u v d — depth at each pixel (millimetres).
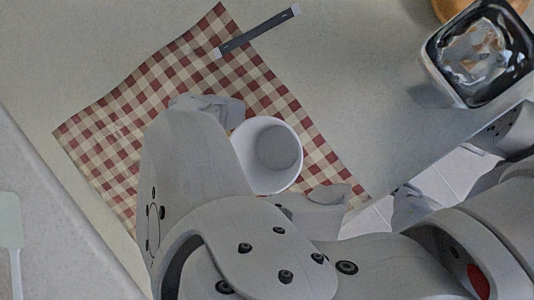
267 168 465
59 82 522
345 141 457
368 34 437
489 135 639
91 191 533
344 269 127
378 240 141
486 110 423
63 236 611
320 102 457
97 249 604
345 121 454
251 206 141
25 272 635
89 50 507
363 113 449
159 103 496
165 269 137
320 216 195
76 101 520
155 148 182
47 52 520
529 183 134
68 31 510
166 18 481
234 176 168
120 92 505
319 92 456
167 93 492
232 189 161
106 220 535
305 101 460
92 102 516
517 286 112
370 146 452
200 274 112
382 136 448
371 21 435
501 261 115
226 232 126
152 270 142
